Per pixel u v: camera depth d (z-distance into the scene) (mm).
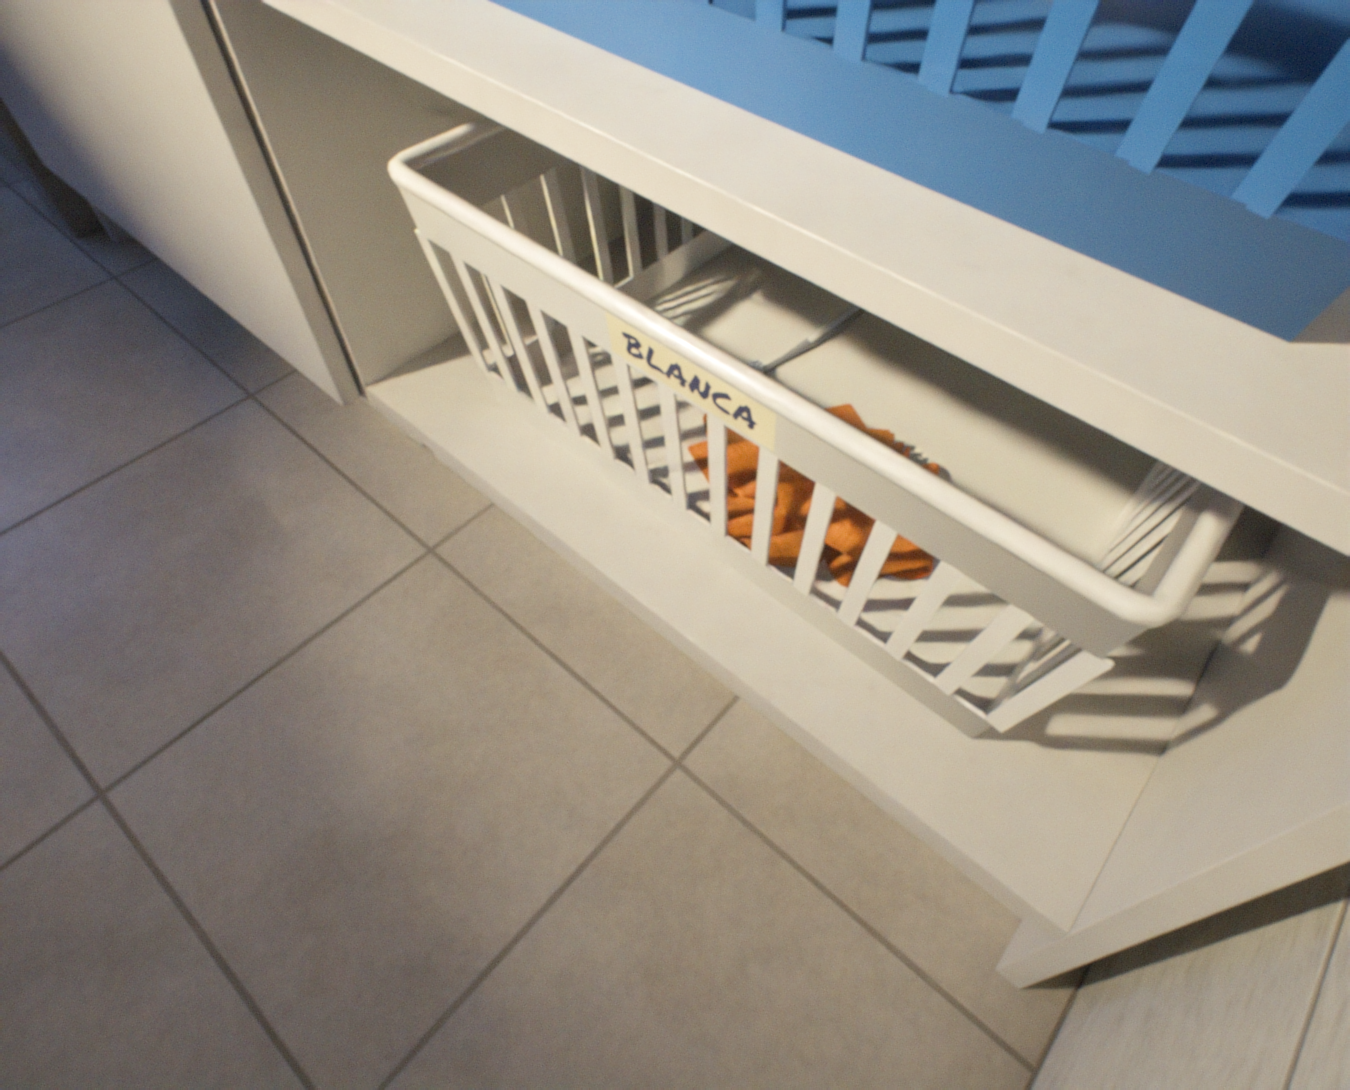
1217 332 247
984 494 610
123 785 579
